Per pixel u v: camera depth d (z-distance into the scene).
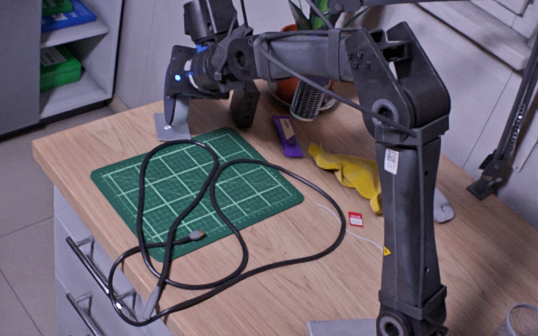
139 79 2.158
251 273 0.937
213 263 0.944
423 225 0.667
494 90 1.186
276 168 1.129
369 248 1.038
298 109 1.028
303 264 0.981
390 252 0.729
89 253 1.099
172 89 0.974
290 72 0.634
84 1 2.190
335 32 0.692
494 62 1.166
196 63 0.926
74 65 2.229
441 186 1.206
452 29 1.213
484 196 1.206
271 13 1.581
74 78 2.265
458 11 1.135
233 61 0.852
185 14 0.904
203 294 0.886
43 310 1.653
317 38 0.768
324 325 0.878
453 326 0.947
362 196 1.133
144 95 2.165
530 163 1.174
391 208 0.708
